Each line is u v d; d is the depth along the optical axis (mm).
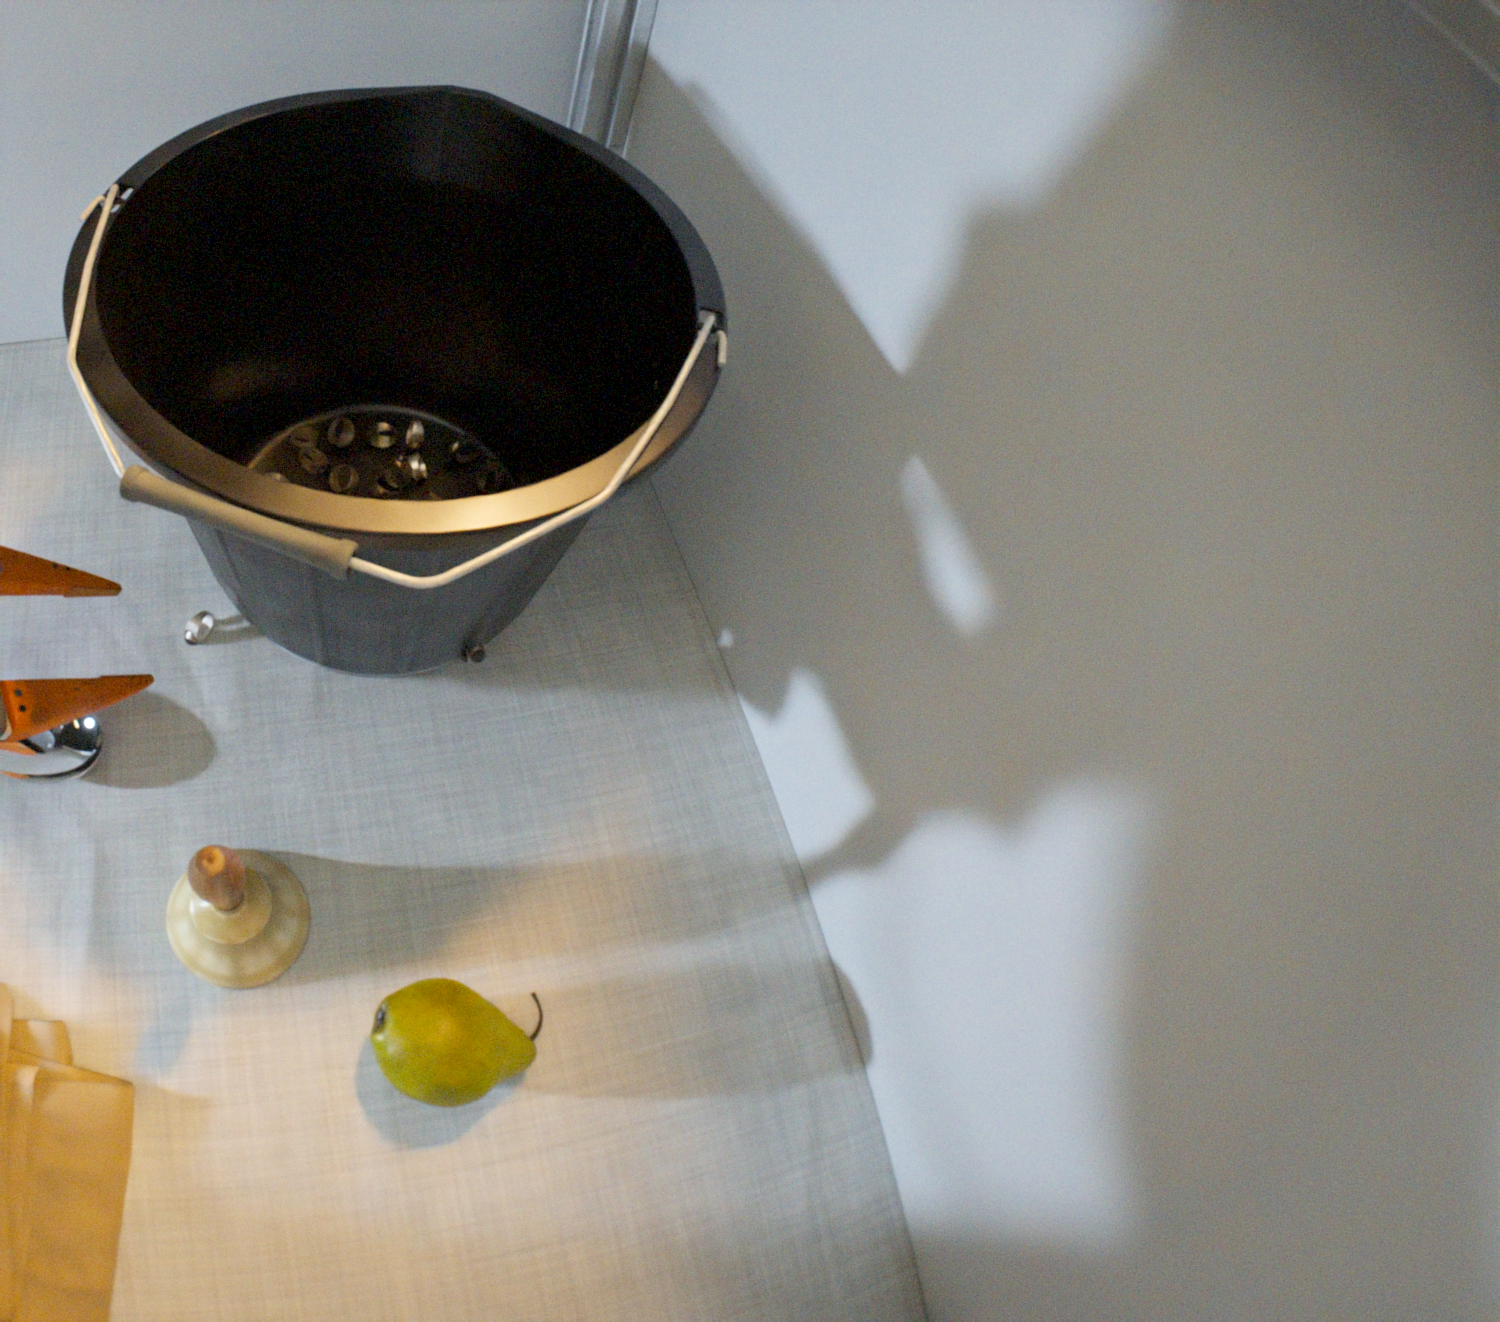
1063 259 276
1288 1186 110
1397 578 143
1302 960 148
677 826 495
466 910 466
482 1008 394
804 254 450
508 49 631
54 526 645
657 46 584
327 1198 356
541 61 642
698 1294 306
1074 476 278
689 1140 368
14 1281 305
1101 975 237
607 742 535
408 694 561
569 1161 366
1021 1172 246
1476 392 117
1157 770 230
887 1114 354
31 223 685
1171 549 232
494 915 463
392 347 672
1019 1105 262
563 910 464
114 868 479
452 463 669
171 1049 410
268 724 546
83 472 679
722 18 496
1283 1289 84
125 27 579
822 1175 343
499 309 615
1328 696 163
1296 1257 88
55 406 725
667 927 453
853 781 422
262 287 607
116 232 468
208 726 544
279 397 673
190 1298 315
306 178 574
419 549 341
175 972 439
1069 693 278
